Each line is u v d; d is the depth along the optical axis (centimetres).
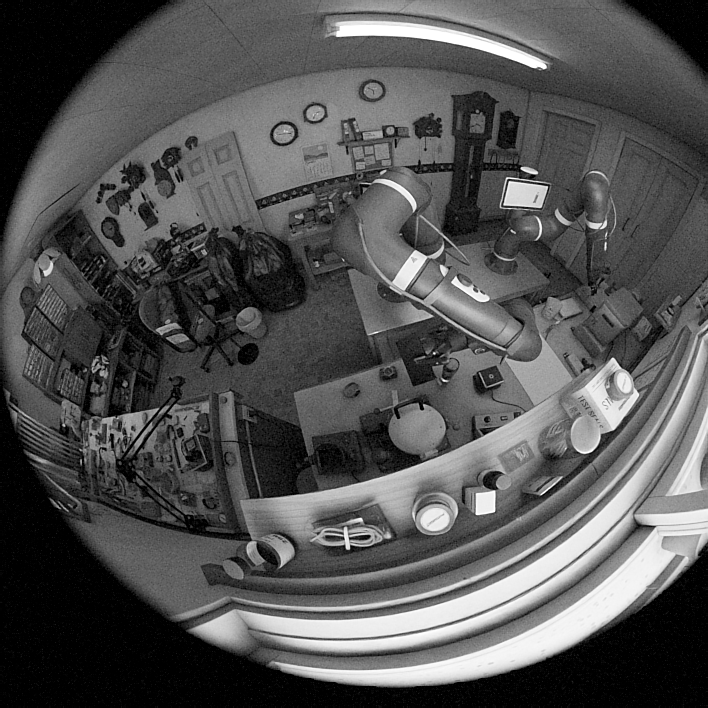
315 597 9.9
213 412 70.4
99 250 112.9
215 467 54.6
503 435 32.1
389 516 24.7
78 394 57.1
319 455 58.3
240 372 181.8
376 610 8.1
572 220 80.3
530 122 196.0
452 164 238.5
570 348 91.4
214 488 52.0
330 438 68.6
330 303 231.6
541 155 221.3
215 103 97.5
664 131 54.5
